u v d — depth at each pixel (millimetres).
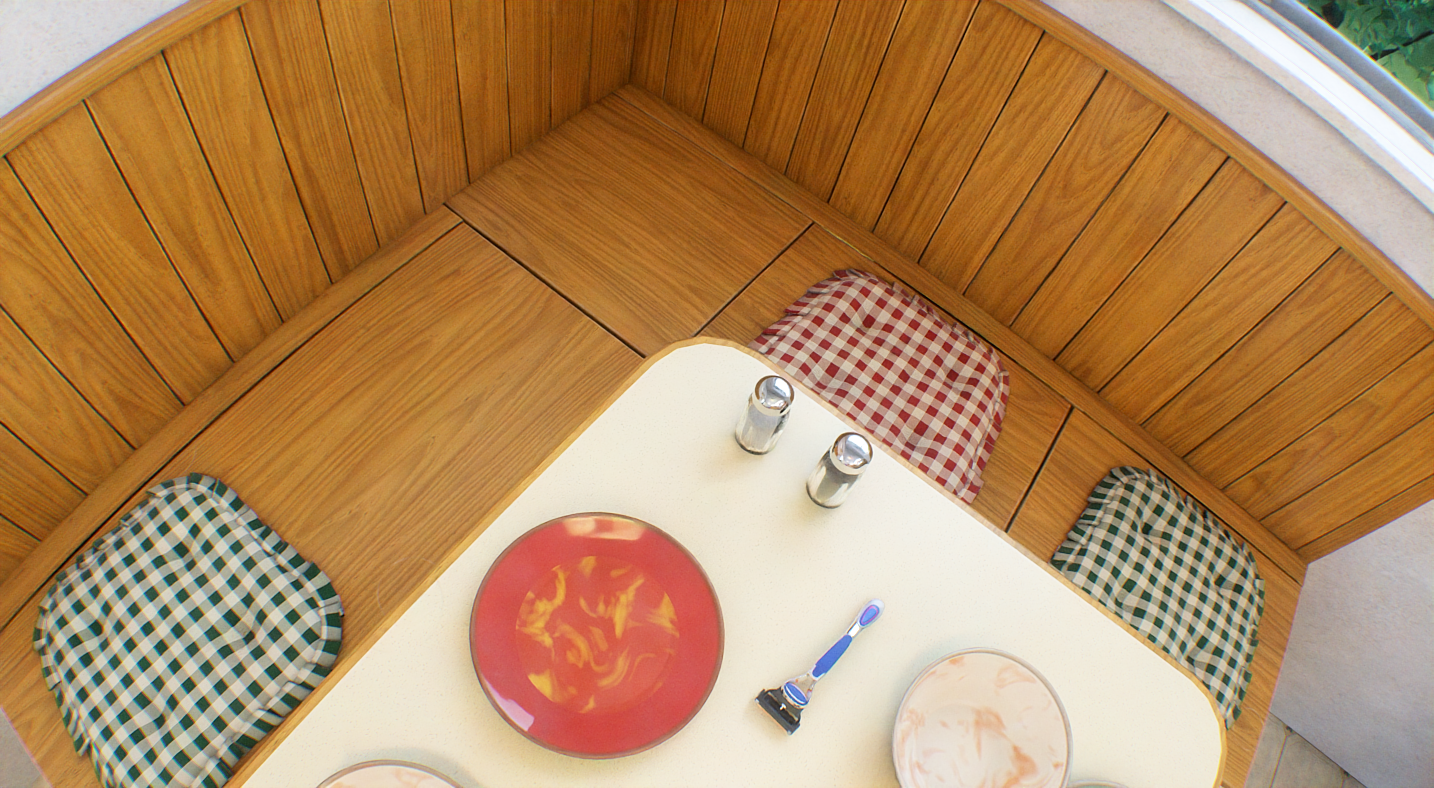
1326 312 854
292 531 844
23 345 601
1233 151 795
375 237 1042
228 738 693
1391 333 805
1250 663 1015
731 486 674
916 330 1150
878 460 716
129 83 561
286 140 788
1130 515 1066
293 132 790
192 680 705
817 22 1046
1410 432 864
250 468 868
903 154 1124
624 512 642
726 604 620
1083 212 1002
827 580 648
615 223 1178
